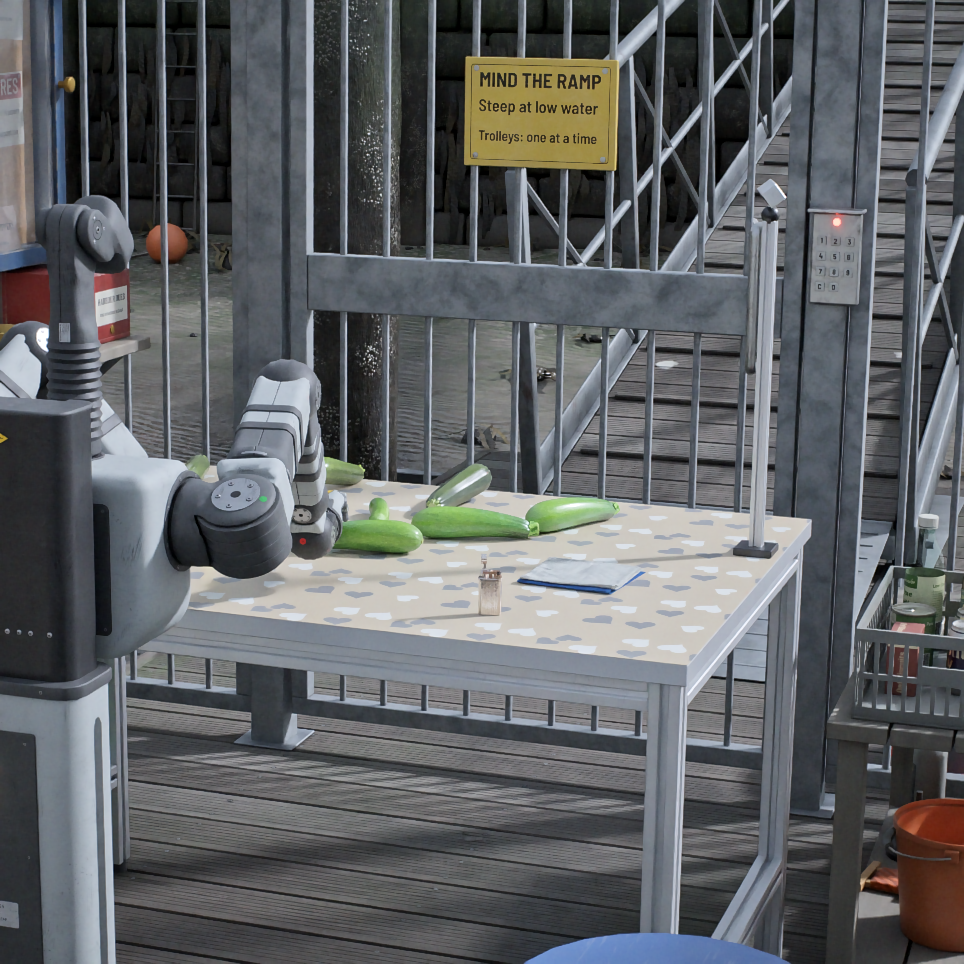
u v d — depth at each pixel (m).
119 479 2.494
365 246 7.227
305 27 4.439
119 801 4.018
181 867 4.084
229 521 2.508
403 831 4.288
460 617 2.916
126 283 4.496
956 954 3.540
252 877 4.043
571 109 4.295
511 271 4.410
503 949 3.748
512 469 4.508
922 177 4.126
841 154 4.132
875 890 3.799
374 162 7.183
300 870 4.081
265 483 2.550
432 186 4.441
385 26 4.398
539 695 2.802
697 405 4.359
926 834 3.687
